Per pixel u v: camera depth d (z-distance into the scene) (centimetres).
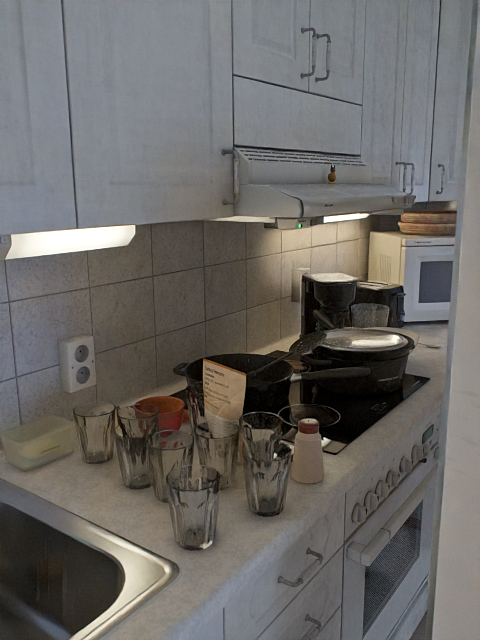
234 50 114.3
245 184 118.2
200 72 107.2
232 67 114.8
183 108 104.7
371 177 172.9
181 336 162.7
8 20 76.4
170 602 77.1
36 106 81.1
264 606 95.7
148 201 100.6
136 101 95.6
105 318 139.4
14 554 102.3
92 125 89.1
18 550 101.3
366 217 251.6
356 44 154.7
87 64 87.0
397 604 154.0
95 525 94.1
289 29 128.7
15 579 103.1
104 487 106.7
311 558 108.0
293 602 104.2
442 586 77.9
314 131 142.7
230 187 118.6
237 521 95.6
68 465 115.3
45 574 97.3
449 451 73.8
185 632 73.6
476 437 71.2
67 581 93.8
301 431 107.0
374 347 147.5
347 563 122.1
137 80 95.2
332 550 115.4
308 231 212.6
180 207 107.3
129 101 94.4
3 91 76.9
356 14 152.7
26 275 120.7
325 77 138.7
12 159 79.1
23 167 80.9
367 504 125.7
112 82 91.4
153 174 101.0
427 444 158.8
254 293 189.3
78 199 88.7
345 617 124.9
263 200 116.3
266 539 90.7
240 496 103.2
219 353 177.9
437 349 193.6
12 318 119.3
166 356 158.6
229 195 118.6
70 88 85.2
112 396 144.4
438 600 78.6
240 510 98.8
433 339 206.0
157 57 98.2
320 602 113.8
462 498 73.9
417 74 191.5
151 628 72.6
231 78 114.6
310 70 137.8
